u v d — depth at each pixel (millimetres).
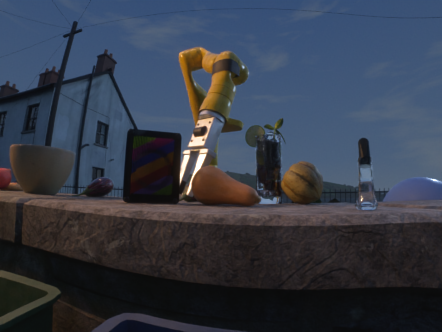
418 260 164
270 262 196
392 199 1015
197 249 212
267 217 210
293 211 253
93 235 239
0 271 212
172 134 388
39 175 459
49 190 494
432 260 161
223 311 215
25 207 274
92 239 239
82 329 248
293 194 445
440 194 840
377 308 184
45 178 471
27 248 292
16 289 192
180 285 227
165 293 230
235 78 590
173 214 229
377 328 179
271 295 206
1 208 288
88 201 337
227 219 214
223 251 206
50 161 471
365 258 176
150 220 225
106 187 608
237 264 202
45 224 260
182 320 227
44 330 165
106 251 233
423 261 163
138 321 157
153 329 154
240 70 577
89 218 243
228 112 544
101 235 237
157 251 220
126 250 228
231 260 203
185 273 211
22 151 435
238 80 596
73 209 253
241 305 211
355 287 174
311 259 188
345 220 190
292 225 196
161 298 231
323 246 187
